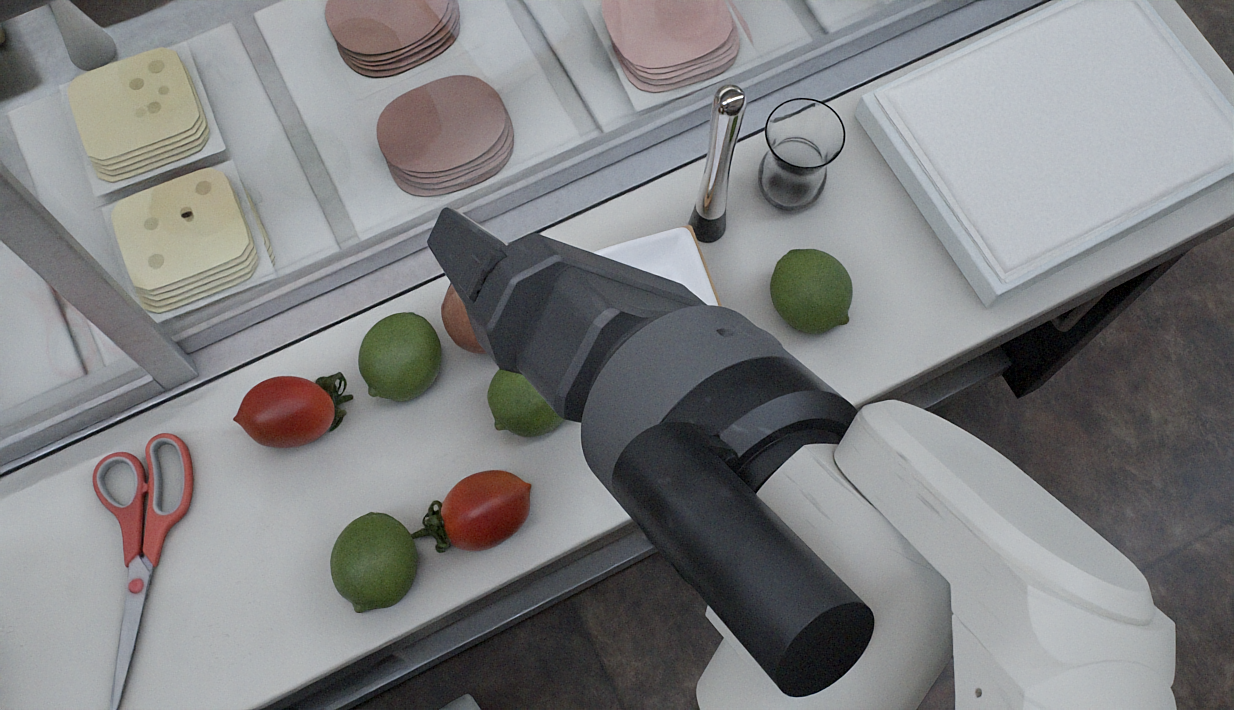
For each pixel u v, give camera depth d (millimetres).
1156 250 985
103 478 908
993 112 988
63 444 922
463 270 506
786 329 959
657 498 365
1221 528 1699
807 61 1010
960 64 1004
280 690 861
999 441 1741
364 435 926
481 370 945
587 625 1647
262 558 893
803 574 327
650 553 1527
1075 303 1035
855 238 986
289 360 947
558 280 474
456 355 949
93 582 886
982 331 959
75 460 918
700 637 1643
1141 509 1708
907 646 352
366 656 908
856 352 952
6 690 860
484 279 485
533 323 480
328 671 868
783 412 396
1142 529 1698
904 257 981
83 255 732
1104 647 295
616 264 512
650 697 1615
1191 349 1792
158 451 921
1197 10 1999
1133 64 1005
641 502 372
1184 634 1648
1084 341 1423
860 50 1040
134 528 889
